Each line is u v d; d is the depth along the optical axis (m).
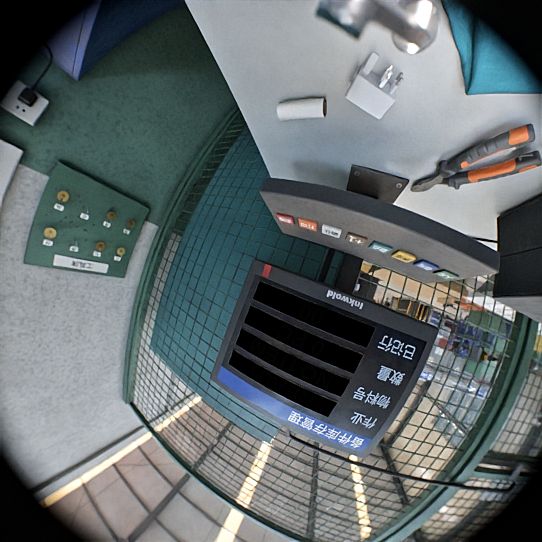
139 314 0.598
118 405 0.564
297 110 0.155
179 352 0.578
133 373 0.595
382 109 0.101
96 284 0.426
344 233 0.208
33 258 0.197
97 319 0.449
